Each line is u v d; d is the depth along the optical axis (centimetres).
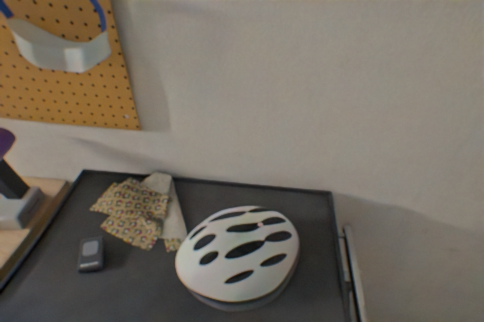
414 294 122.3
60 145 88.0
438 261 106.5
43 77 71.2
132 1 60.7
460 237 97.2
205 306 64.3
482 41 60.2
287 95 70.5
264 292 61.9
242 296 60.5
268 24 60.8
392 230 98.4
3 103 77.3
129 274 68.8
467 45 60.6
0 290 65.8
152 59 68.1
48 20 62.6
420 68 63.8
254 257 59.2
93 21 61.6
